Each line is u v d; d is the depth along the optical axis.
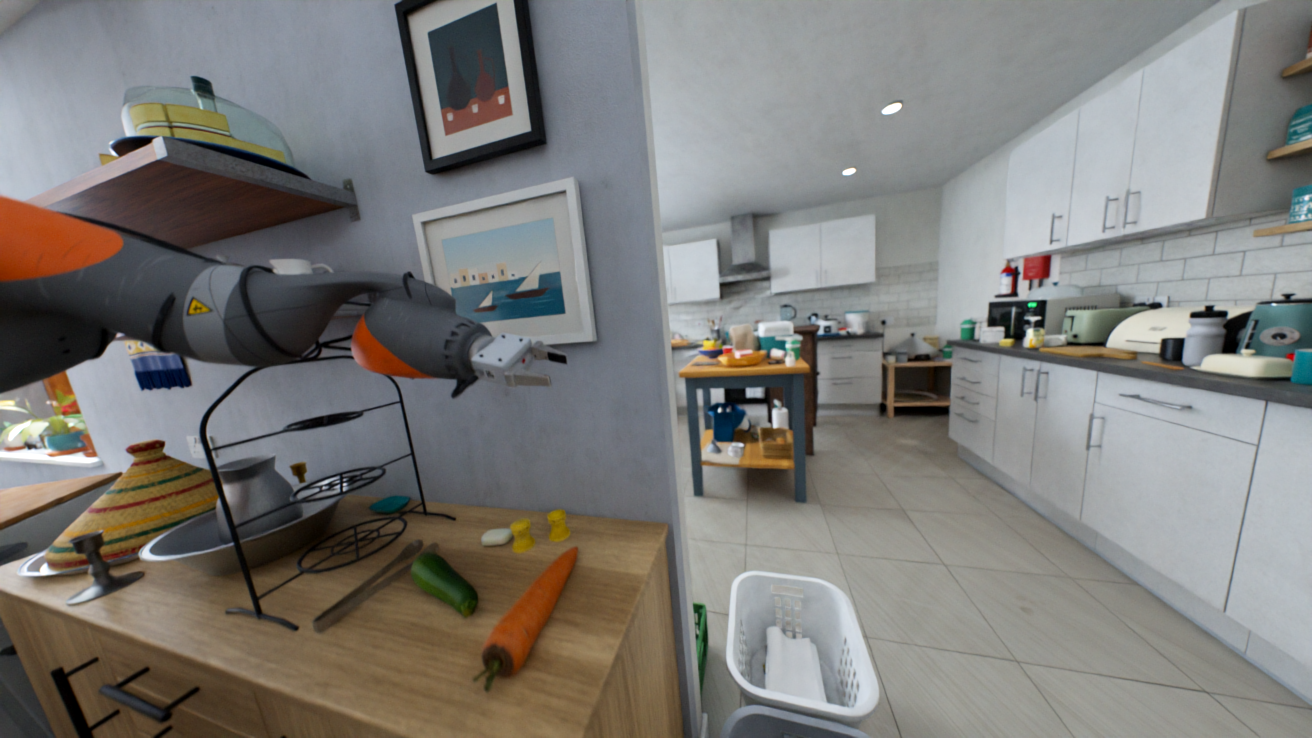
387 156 0.781
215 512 0.802
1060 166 1.851
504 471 0.852
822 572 1.573
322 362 0.968
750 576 1.250
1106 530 1.428
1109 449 1.401
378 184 0.803
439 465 0.912
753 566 1.649
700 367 2.299
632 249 0.662
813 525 1.915
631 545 0.680
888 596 1.415
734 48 1.458
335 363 0.954
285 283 0.446
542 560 0.659
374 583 0.637
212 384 1.140
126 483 0.843
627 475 0.755
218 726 0.562
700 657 1.125
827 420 3.631
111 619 0.606
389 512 0.884
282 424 1.072
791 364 2.018
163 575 0.719
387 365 0.505
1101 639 1.169
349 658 0.488
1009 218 2.230
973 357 2.250
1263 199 1.224
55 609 0.649
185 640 0.546
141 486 0.848
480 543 0.731
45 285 0.343
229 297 0.413
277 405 1.062
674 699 0.769
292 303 0.446
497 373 0.490
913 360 3.549
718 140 2.217
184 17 0.879
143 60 0.951
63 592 0.693
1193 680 1.029
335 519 0.890
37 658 0.782
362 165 0.806
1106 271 1.940
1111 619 1.235
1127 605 1.283
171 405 1.236
